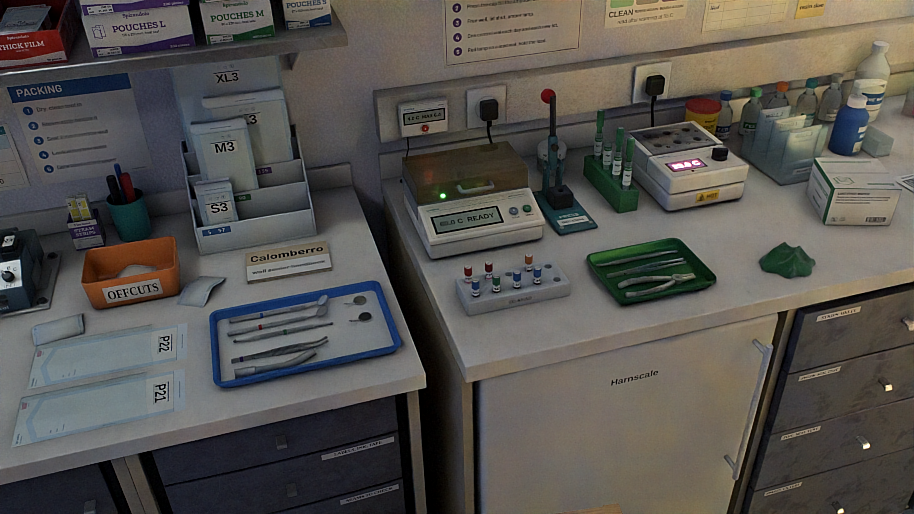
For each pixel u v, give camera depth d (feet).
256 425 3.779
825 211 4.923
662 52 5.639
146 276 4.344
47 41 3.821
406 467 4.605
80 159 4.890
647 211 5.123
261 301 4.338
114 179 4.748
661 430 4.786
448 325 4.221
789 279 4.490
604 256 4.667
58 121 4.730
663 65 5.549
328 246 4.869
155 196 5.116
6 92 4.570
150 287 4.392
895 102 6.406
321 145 5.316
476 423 4.417
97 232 4.858
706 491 5.294
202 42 4.097
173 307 4.402
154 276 4.359
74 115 4.738
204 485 4.169
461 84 5.243
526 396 4.272
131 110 4.819
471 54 5.263
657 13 5.501
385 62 5.132
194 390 3.858
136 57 3.939
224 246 4.821
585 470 4.782
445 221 4.705
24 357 4.086
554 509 4.905
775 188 5.328
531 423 4.404
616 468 4.862
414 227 5.026
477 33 5.195
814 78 5.910
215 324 4.241
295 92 5.066
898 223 4.941
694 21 5.635
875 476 5.780
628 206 5.094
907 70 6.440
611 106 5.643
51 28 4.287
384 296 4.350
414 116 5.171
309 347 4.062
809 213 5.060
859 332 4.778
